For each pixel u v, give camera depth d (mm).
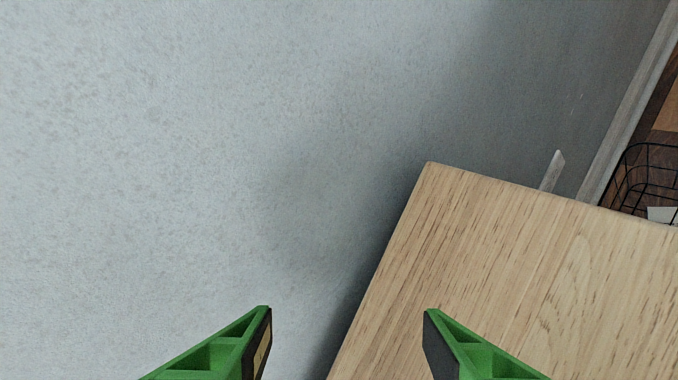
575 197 759
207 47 157
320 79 204
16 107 122
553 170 564
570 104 527
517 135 430
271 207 211
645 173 774
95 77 134
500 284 189
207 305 204
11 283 138
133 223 161
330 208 247
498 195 205
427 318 96
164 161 161
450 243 219
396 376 218
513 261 188
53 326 153
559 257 172
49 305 149
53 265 145
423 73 267
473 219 213
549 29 391
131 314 175
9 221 131
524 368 69
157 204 165
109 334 171
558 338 162
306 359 288
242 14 163
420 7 241
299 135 208
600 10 480
